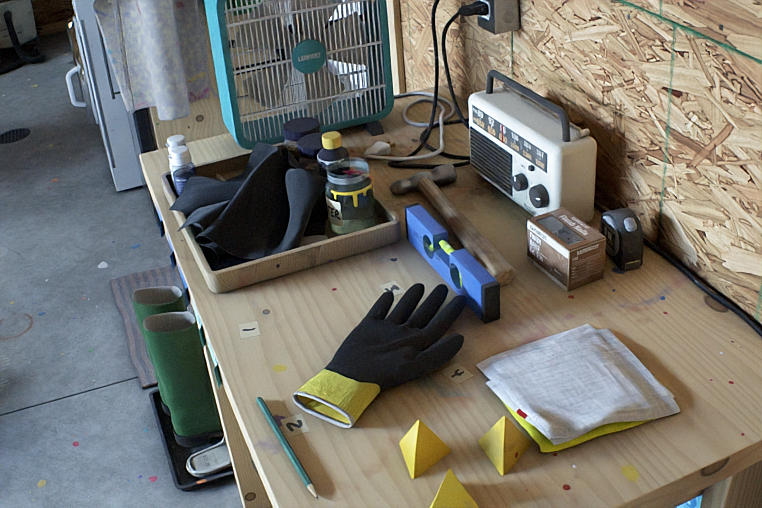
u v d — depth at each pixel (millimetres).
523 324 1056
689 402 913
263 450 903
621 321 1045
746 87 932
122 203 3374
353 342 1004
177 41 2631
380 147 1466
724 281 1060
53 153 3856
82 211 3345
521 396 925
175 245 1275
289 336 1069
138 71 2793
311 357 1031
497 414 925
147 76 2795
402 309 1061
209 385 2138
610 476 834
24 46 5401
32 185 3588
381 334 1021
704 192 1055
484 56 1531
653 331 1023
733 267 1036
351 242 1200
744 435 861
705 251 1083
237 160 1444
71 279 2924
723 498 950
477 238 1184
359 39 1523
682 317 1041
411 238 1224
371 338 1011
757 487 967
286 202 1290
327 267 1195
